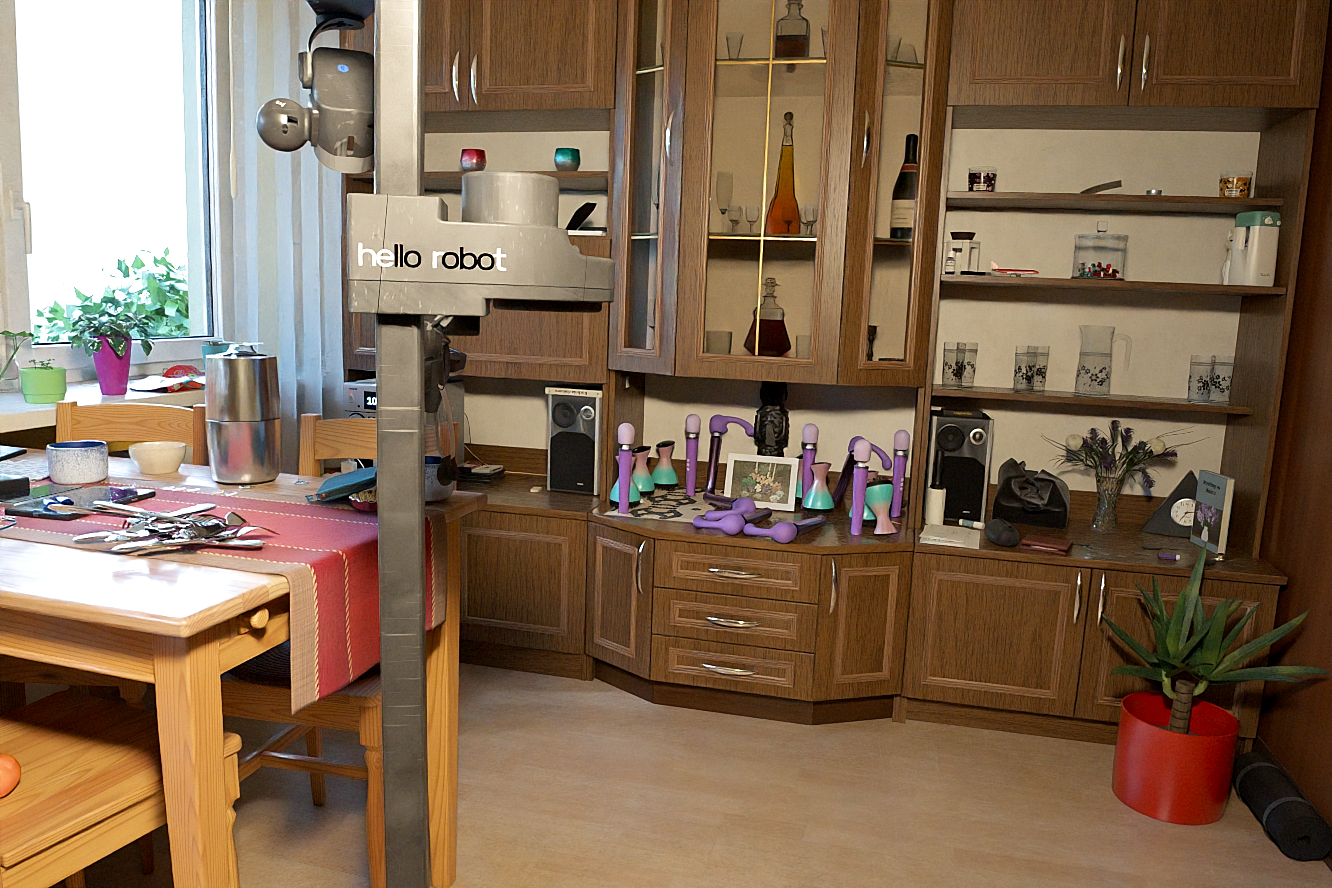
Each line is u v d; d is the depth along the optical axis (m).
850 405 2.930
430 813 1.735
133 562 1.193
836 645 2.436
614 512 2.663
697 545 2.463
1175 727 2.130
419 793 0.870
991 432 2.636
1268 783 2.051
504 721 2.474
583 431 2.860
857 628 2.447
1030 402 2.799
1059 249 2.716
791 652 2.444
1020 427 2.816
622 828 1.991
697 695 2.583
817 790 2.177
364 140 0.869
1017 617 2.412
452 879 1.769
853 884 1.820
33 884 1.091
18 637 1.132
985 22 2.353
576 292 0.835
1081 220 2.690
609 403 2.770
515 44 2.657
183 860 1.105
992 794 2.180
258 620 1.137
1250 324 2.534
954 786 2.213
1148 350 2.697
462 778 2.171
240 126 3.074
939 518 2.645
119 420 1.998
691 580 2.481
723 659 2.489
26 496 1.485
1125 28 2.277
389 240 0.770
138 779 1.229
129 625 1.018
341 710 1.556
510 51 2.663
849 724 2.531
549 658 2.781
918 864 1.892
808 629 2.423
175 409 1.998
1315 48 2.182
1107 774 2.288
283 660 1.620
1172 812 2.058
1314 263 2.248
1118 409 2.741
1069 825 2.052
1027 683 2.430
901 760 2.335
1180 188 2.613
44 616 1.115
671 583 2.496
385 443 0.813
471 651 2.842
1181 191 2.614
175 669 1.060
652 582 2.509
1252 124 2.448
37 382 2.064
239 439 1.657
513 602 2.758
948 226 2.781
